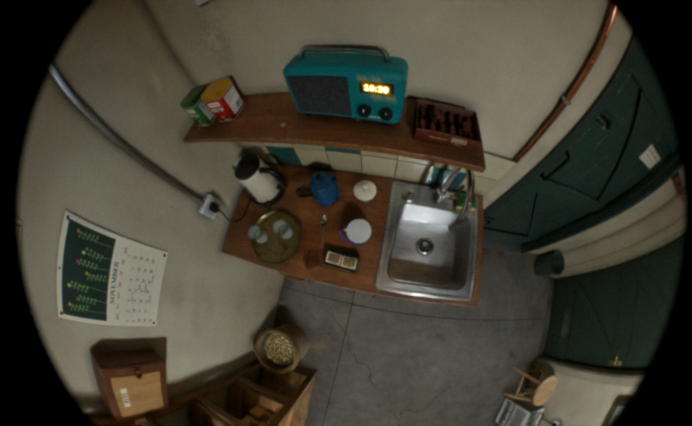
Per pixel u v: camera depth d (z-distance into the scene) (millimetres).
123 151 319
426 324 1443
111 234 306
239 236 867
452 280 846
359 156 799
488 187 764
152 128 405
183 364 547
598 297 708
